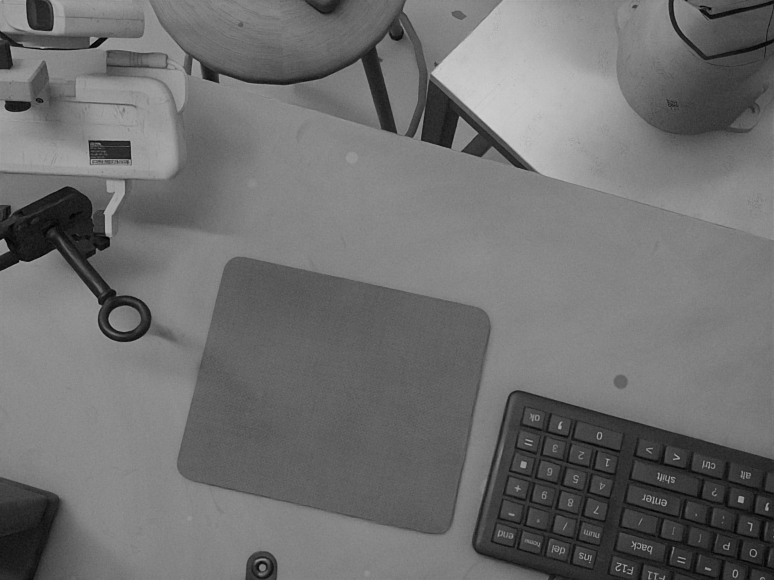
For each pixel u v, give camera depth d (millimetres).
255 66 1139
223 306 829
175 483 811
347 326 827
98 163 721
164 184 849
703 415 820
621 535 782
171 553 802
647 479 791
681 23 879
